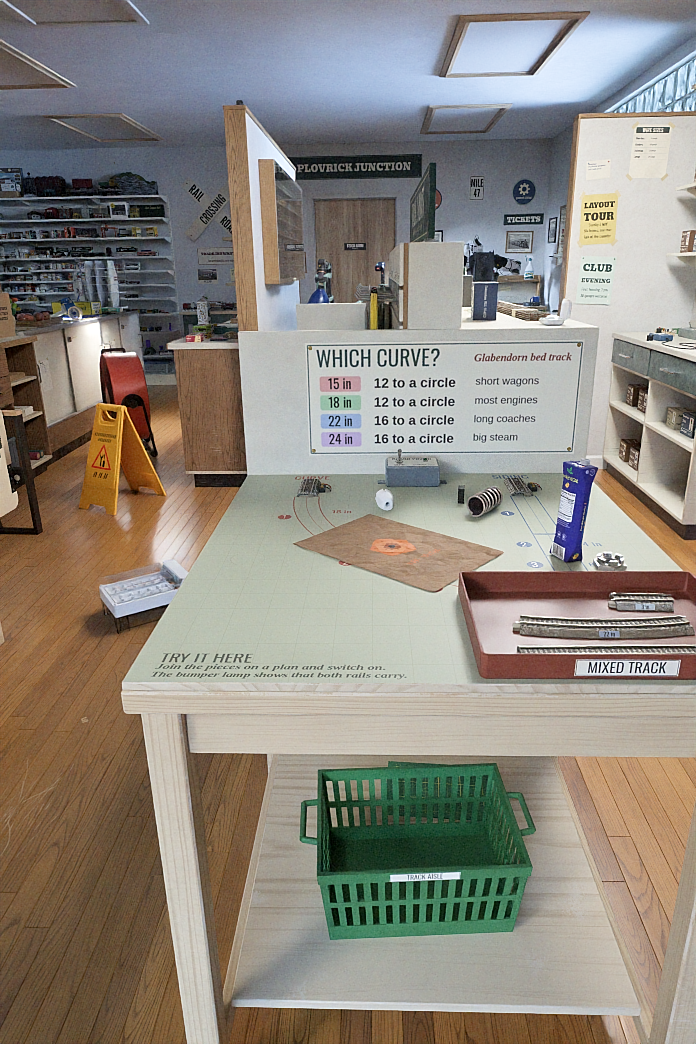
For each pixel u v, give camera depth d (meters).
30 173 8.132
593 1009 1.138
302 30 4.143
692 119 4.038
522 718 0.868
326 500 1.481
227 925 1.492
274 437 1.646
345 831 1.465
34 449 4.885
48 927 1.495
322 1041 1.265
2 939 1.469
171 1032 1.284
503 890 1.222
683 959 0.981
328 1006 1.156
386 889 1.353
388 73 5.097
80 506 4.132
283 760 1.719
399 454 1.551
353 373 1.587
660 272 4.326
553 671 0.823
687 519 3.459
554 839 1.470
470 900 1.228
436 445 1.638
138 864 1.649
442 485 1.569
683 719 0.861
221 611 1.008
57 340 5.181
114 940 1.463
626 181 4.160
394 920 1.244
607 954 1.224
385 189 8.066
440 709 0.833
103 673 2.434
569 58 4.798
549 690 0.822
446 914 1.243
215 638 0.935
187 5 3.721
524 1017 1.300
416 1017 1.303
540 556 1.179
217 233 8.288
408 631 0.944
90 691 2.331
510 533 1.282
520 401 1.597
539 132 7.481
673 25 4.163
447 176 7.998
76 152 8.040
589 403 1.594
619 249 4.289
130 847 1.698
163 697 0.840
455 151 7.908
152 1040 1.272
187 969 1.018
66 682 2.384
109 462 4.018
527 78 5.297
